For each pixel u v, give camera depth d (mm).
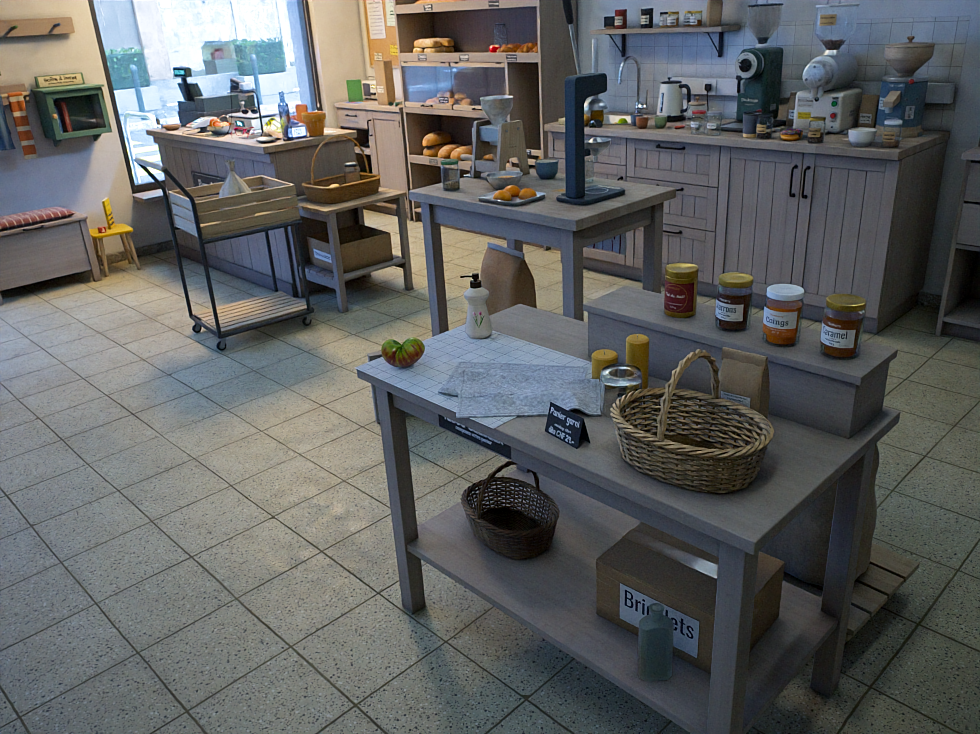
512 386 1870
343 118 6857
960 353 3740
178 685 2115
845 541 1795
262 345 4289
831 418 1611
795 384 1644
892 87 3829
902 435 3090
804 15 4288
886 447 3016
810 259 4055
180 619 2349
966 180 3636
